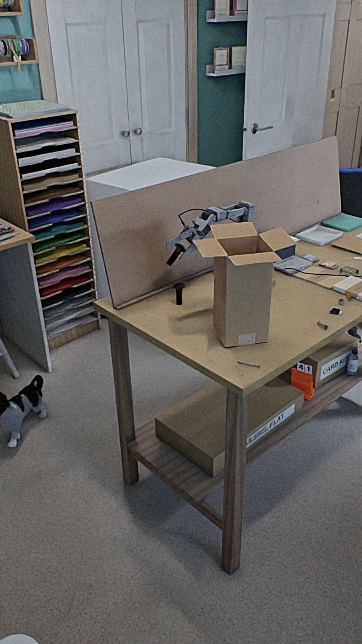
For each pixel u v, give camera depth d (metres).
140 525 1.980
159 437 2.052
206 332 1.592
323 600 1.717
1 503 2.081
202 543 1.908
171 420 2.007
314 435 2.372
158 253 1.799
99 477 2.186
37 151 2.605
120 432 2.037
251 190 2.039
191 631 1.641
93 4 2.821
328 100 3.891
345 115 4.768
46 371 2.832
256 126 3.367
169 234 1.816
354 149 5.047
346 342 2.350
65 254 2.846
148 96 3.259
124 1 2.932
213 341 1.548
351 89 4.676
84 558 1.866
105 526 1.979
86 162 3.132
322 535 1.926
